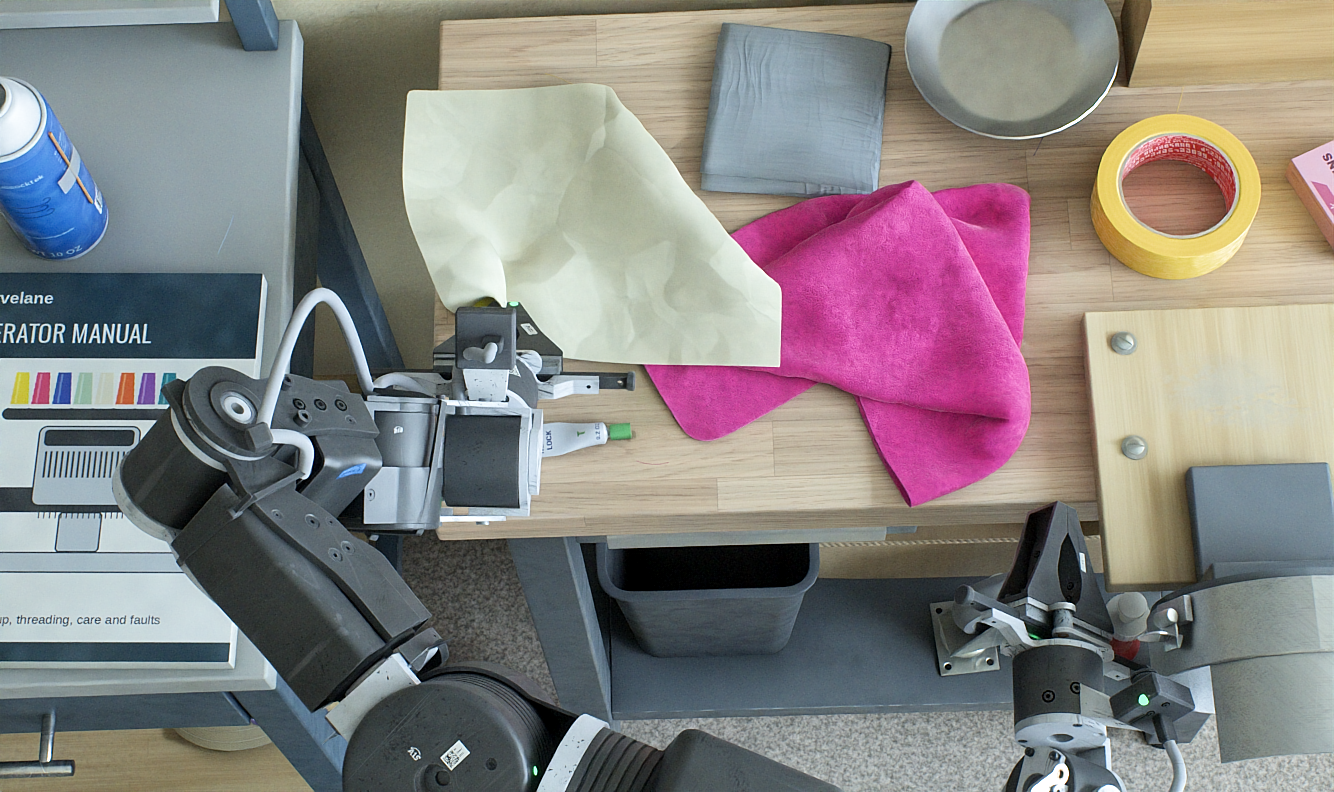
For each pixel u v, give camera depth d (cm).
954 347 158.8
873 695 223.5
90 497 157.4
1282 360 157.3
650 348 160.2
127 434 159.0
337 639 121.1
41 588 155.1
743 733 243.0
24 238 163.3
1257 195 160.0
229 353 161.0
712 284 159.9
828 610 226.7
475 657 247.2
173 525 126.1
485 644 247.7
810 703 223.4
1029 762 144.2
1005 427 155.7
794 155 165.8
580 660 204.4
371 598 122.8
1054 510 152.0
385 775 119.8
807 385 159.9
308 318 181.1
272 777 216.9
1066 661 145.9
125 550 155.9
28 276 163.6
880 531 165.0
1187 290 161.6
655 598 199.8
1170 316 158.8
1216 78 166.5
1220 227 159.3
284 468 125.1
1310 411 155.9
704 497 157.5
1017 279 161.0
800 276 161.3
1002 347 158.0
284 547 121.9
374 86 186.4
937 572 226.3
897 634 225.6
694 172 166.6
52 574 155.5
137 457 125.6
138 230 166.8
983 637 218.4
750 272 159.9
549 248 163.7
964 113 165.5
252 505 122.0
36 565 155.7
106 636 153.8
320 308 226.5
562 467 158.8
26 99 152.1
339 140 194.7
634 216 162.9
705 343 159.6
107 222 167.0
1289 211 163.5
